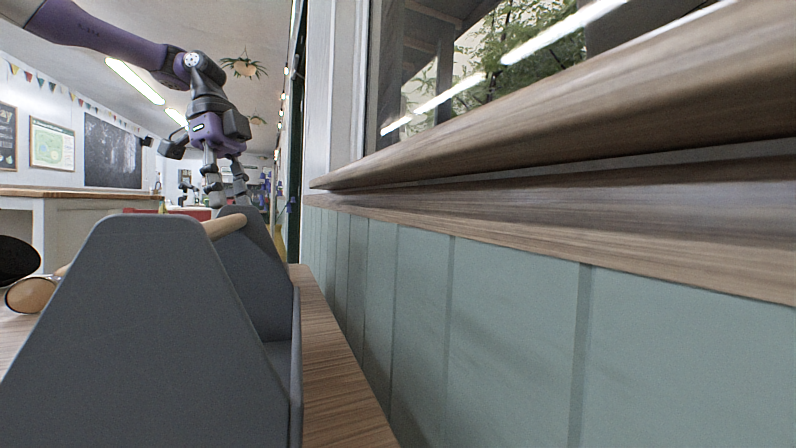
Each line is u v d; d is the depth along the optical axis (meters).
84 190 4.780
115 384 0.118
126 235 0.117
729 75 0.061
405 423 0.307
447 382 0.244
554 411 0.150
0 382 0.107
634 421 0.117
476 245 0.210
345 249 0.570
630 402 0.119
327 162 0.772
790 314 0.083
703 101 0.067
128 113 5.671
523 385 0.168
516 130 0.114
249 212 0.313
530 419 0.163
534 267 0.164
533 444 0.161
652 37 0.074
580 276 0.140
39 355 0.110
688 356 0.103
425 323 0.274
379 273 0.392
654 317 0.112
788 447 0.083
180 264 0.124
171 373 0.125
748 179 0.090
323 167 0.866
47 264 1.303
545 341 0.156
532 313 0.164
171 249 0.123
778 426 0.084
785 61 0.054
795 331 0.082
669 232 0.107
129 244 0.118
